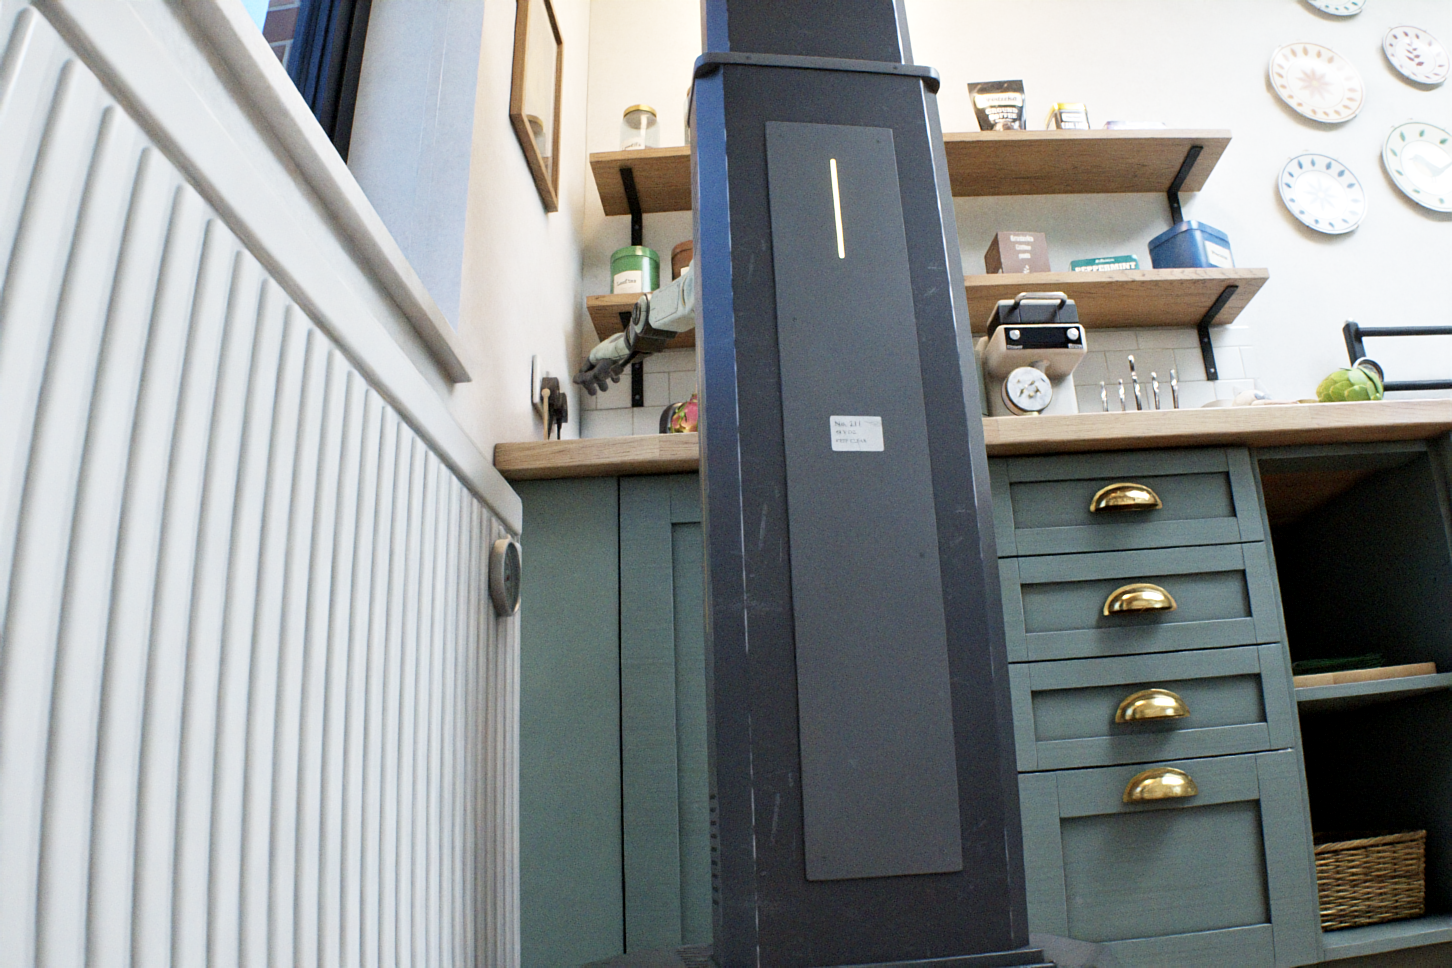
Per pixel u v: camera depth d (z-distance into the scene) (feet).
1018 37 7.858
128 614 1.396
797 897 2.633
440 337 3.837
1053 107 7.047
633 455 4.737
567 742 4.523
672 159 6.903
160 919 1.392
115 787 1.325
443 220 4.495
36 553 1.200
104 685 1.350
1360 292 7.009
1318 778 5.869
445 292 4.383
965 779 2.772
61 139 1.259
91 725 1.321
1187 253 6.498
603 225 7.564
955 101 7.701
